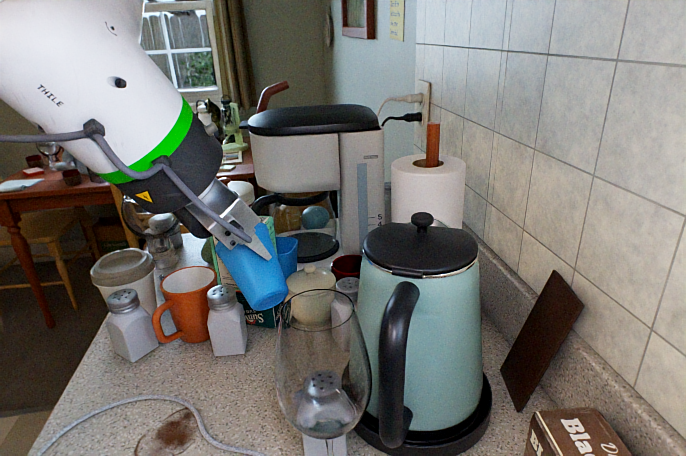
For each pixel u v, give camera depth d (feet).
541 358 1.624
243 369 1.994
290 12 8.397
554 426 1.339
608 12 1.305
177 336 2.100
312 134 2.285
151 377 1.975
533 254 1.847
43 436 1.707
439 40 2.629
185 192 1.178
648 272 1.257
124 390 1.910
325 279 2.205
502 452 1.551
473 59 2.211
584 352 1.524
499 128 2.023
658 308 1.235
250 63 8.427
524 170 1.849
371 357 1.521
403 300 1.246
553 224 1.685
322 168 2.352
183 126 1.245
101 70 1.030
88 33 0.996
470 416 1.575
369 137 2.302
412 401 1.483
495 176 2.108
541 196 1.745
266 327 2.269
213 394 1.864
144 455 1.608
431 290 1.348
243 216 1.422
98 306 7.923
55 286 8.642
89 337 7.109
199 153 1.309
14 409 5.783
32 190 6.335
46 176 6.963
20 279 8.965
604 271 1.435
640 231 1.270
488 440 1.598
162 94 1.182
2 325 7.526
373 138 2.306
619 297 1.380
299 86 8.972
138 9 1.306
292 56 8.721
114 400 1.859
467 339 1.454
